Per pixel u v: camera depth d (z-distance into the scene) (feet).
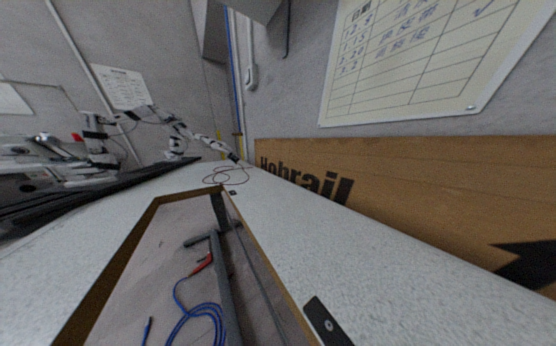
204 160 5.593
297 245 0.553
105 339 1.438
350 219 0.725
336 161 0.937
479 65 0.425
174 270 2.190
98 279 0.434
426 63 0.512
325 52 0.844
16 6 2.487
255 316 1.612
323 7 0.786
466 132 0.483
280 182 1.350
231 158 2.141
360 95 0.729
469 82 0.447
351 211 0.805
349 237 0.594
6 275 0.442
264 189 1.168
